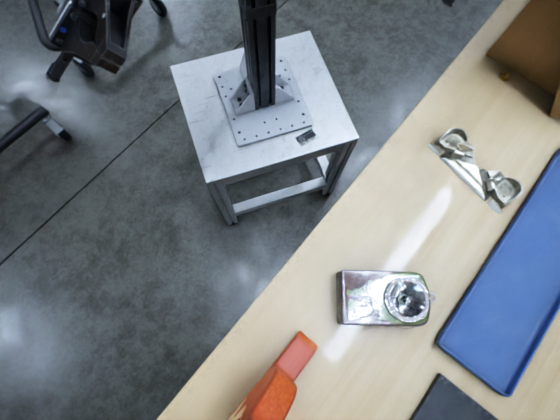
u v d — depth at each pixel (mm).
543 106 513
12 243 1288
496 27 555
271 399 303
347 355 404
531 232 450
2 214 1319
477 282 419
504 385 395
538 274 434
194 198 1359
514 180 453
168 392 1155
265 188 1379
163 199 1354
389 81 1546
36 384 1151
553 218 457
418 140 491
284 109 934
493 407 392
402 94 1527
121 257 1283
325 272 432
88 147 1411
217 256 1294
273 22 667
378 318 390
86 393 1148
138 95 1490
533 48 486
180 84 960
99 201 1345
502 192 459
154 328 1213
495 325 415
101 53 279
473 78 524
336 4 1669
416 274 407
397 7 1674
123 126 1444
